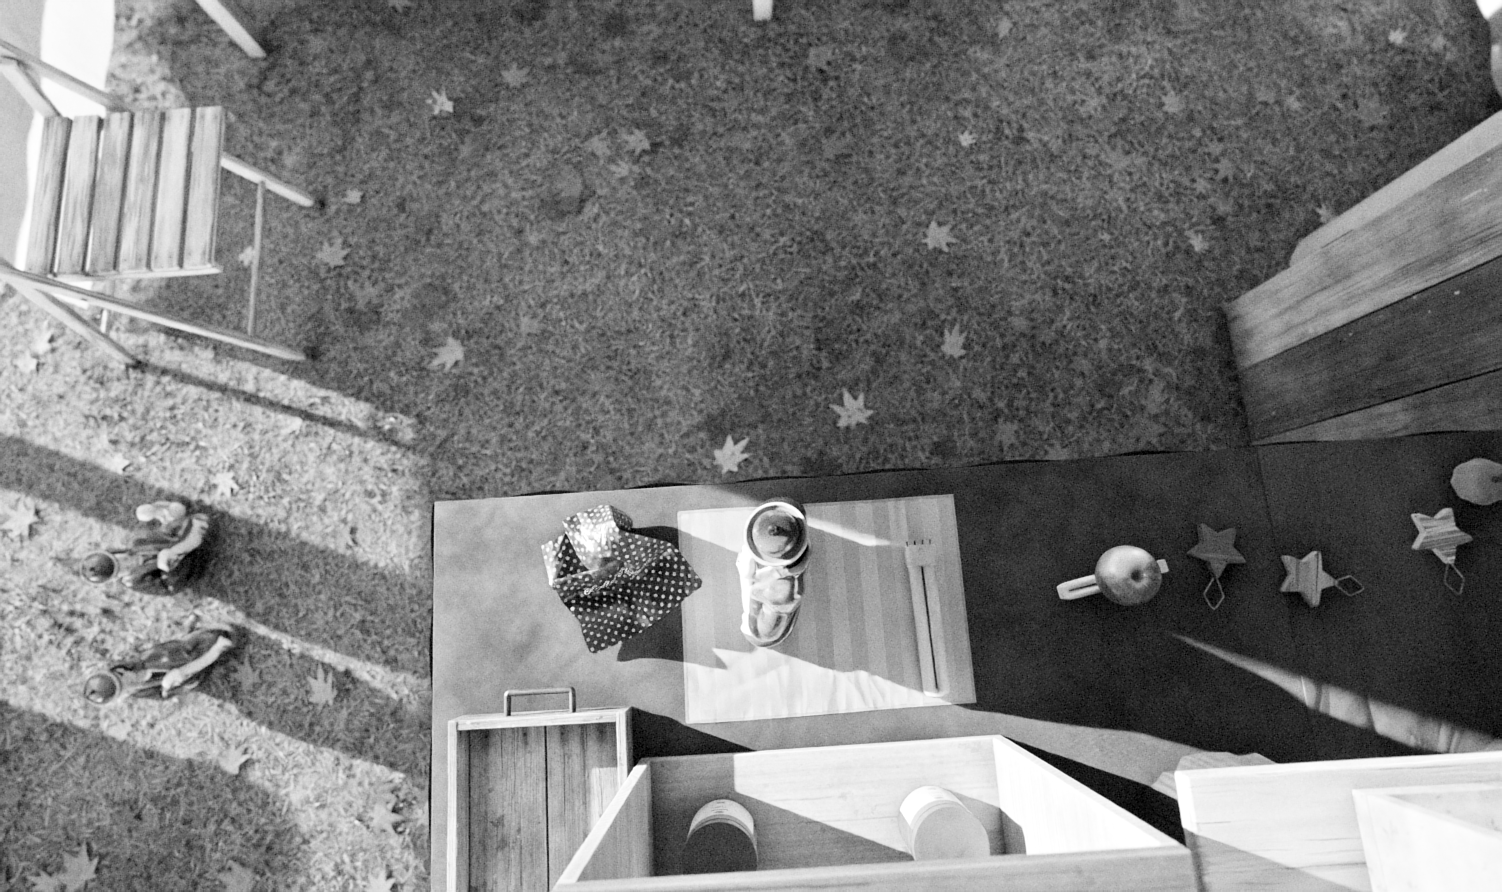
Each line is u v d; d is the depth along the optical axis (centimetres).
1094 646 99.4
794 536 76.0
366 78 197.0
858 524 103.2
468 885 94.6
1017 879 54.2
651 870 91.3
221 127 144.5
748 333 179.9
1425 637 98.4
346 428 178.6
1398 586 99.8
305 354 179.6
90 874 160.4
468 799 96.6
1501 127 125.9
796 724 98.4
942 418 175.6
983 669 99.2
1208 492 102.9
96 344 167.7
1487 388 116.8
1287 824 65.2
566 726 98.1
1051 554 101.8
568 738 97.8
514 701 99.8
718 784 95.7
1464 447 103.1
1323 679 97.7
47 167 143.2
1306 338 153.2
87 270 140.4
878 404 176.7
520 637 101.3
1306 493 102.4
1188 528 102.1
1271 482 102.8
